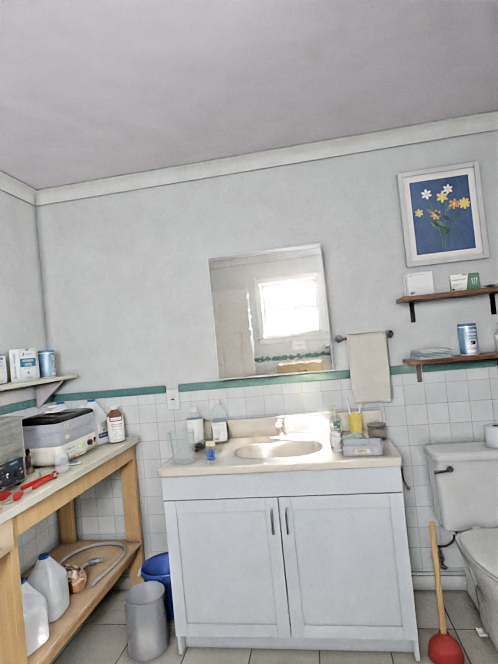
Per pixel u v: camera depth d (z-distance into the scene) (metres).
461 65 1.703
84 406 2.355
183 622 1.863
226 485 1.837
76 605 1.835
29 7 1.224
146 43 1.412
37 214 2.580
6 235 2.304
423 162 2.212
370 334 2.168
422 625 1.921
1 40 1.338
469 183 2.166
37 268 2.539
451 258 2.169
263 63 1.572
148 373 2.451
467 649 1.755
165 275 2.440
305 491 1.781
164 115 1.855
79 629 2.131
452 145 2.189
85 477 1.919
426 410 2.196
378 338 2.155
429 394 2.194
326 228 2.291
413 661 1.720
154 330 2.448
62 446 1.933
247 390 2.353
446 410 2.180
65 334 2.541
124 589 2.447
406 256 2.206
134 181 2.458
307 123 2.046
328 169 2.293
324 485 1.768
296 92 1.778
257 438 2.265
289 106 1.880
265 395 2.336
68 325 2.538
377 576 1.736
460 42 1.562
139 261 2.467
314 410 2.291
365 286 2.254
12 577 1.433
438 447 2.095
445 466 1.982
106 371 2.494
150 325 2.452
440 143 2.199
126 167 2.334
